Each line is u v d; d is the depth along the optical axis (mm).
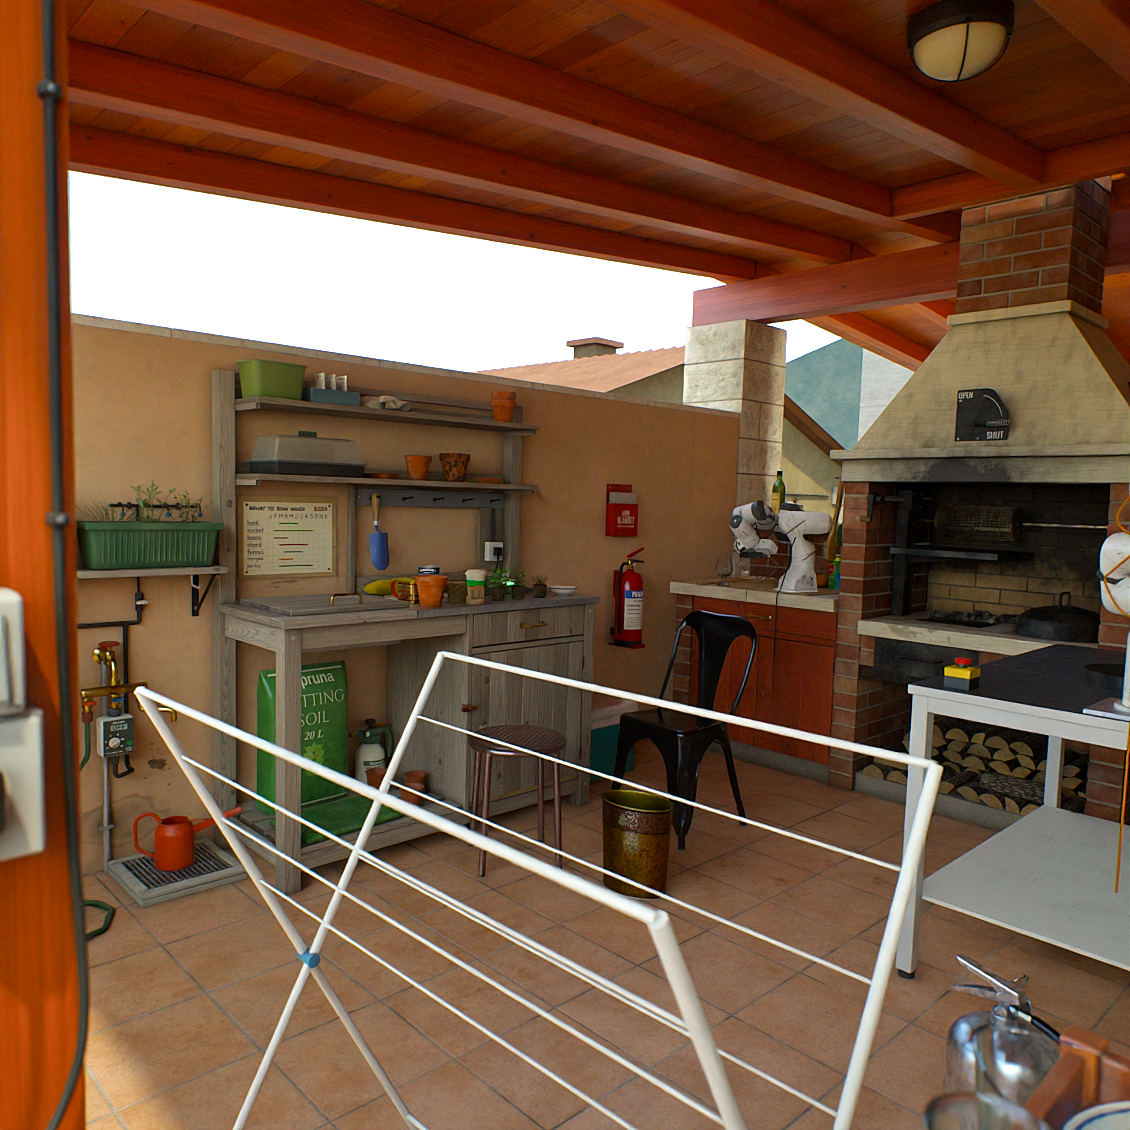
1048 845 2872
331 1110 1882
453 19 2229
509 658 3451
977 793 3747
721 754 4643
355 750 3676
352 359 3521
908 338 6768
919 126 2776
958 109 2933
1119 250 3921
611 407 4553
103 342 2898
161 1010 2225
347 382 3515
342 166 3343
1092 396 3421
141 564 2871
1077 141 3353
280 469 3077
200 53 2368
